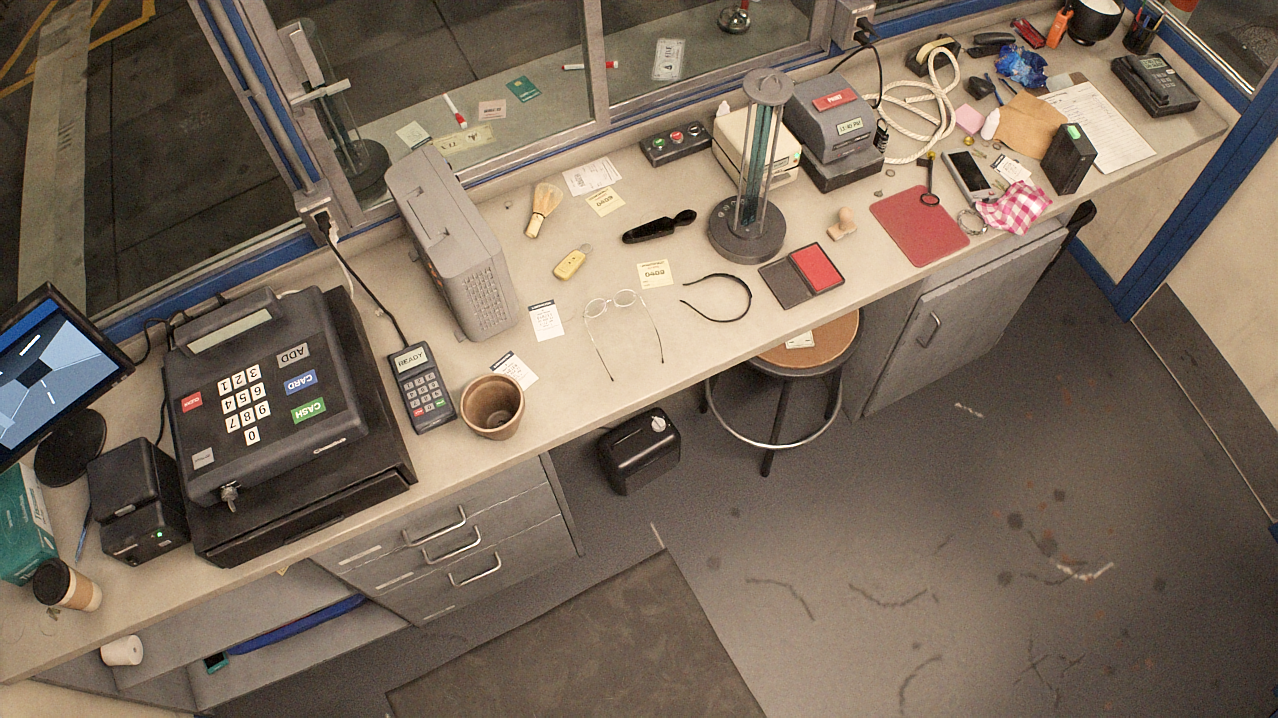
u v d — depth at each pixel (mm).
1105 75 1869
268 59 1194
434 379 1456
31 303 1150
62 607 1287
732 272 1588
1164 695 1926
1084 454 2303
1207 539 2137
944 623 2088
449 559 1711
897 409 2408
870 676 2032
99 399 1504
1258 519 2151
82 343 1282
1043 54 1904
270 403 1295
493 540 1734
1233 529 2144
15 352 1180
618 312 1552
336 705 2037
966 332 2097
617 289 1578
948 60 1860
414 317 1566
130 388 1514
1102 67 1885
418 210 1402
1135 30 1904
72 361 1290
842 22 1684
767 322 1530
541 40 3293
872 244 1611
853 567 2181
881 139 1696
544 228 1659
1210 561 2103
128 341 1517
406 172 1445
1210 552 2116
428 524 1502
